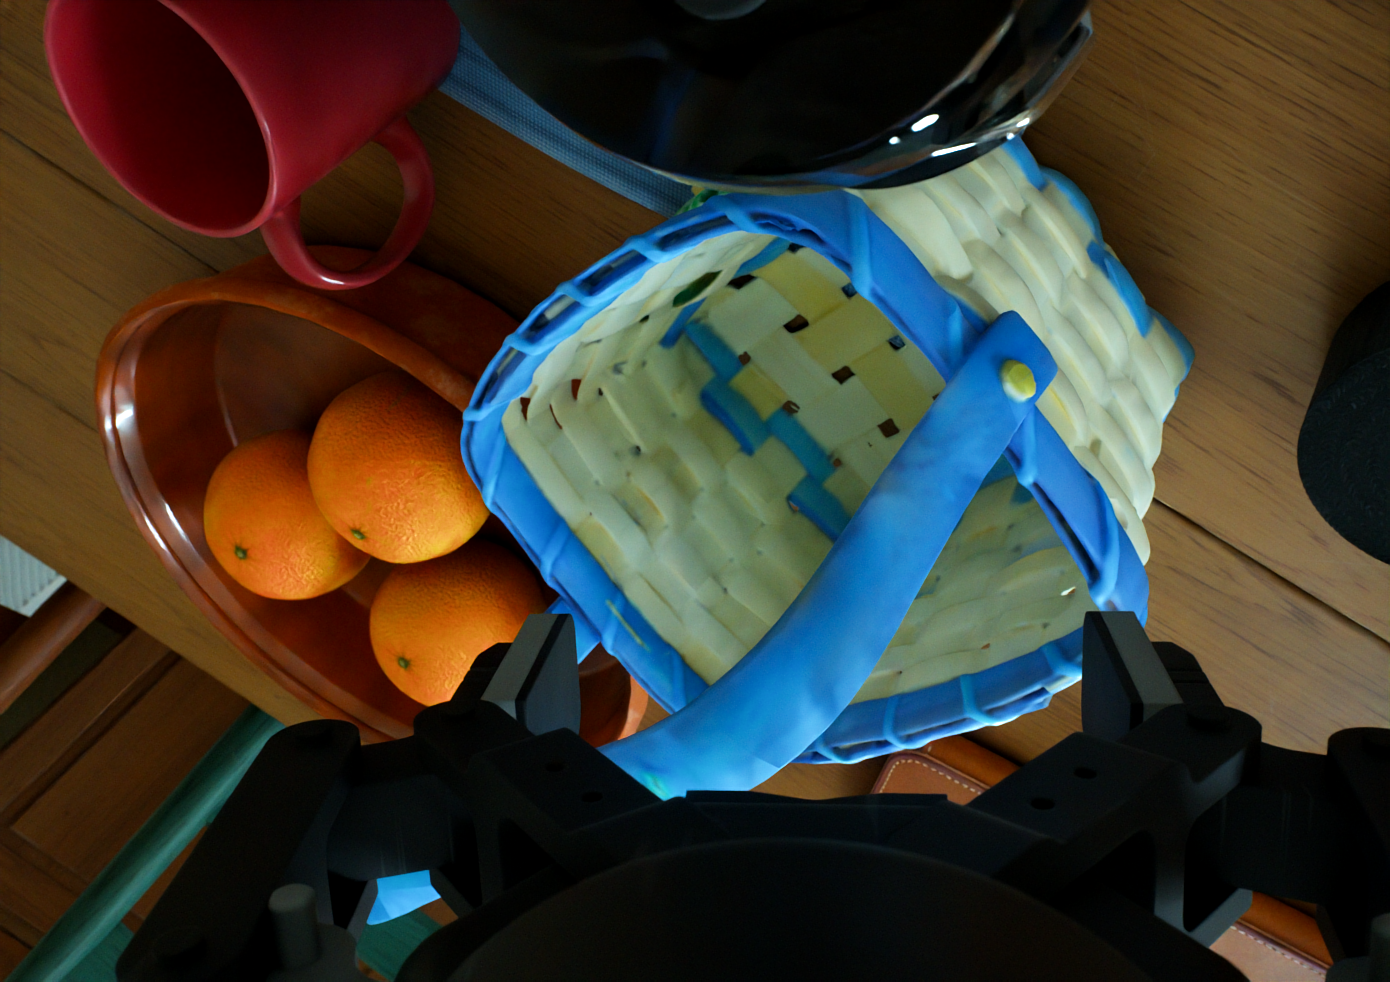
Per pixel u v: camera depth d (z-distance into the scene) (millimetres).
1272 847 177
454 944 146
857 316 471
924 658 422
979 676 389
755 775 251
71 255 669
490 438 442
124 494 656
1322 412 375
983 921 103
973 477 300
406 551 557
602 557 465
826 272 463
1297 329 405
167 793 1964
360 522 551
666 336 485
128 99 459
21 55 595
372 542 558
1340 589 453
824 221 312
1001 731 571
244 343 635
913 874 107
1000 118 148
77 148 616
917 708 404
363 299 522
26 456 818
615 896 108
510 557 621
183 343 621
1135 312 387
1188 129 384
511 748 174
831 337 480
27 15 577
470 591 597
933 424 298
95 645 2554
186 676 2066
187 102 475
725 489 493
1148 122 387
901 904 103
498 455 445
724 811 168
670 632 472
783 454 506
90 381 733
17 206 665
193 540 684
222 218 453
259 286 520
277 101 409
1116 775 160
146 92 464
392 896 363
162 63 469
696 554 481
